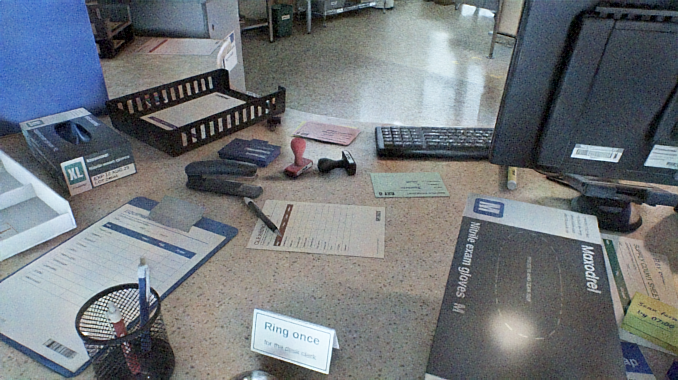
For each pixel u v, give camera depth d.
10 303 0.611
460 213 0.818
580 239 0.425
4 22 0.955
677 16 0.509
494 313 0.345
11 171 0.876
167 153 0.982
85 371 0.530
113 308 0.430
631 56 0.554
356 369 0.539
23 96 1.030
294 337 0.536
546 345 0.321
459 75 3.945
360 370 0.538
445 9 6.496
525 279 0.378
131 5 1.842
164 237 0.737
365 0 5.908
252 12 5.134
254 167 0.831
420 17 5.992
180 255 0.700
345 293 0.644
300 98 3.406
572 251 0.410
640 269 0.695
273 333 0.544
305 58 4.295
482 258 0.399
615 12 0.520
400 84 3.717
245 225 0.776
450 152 0.990
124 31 1.771
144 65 1.521
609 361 0.310
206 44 1.759
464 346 0.319
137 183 0.885
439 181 0.908
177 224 0.760
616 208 0.796
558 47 0.580
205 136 1.047
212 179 0.887
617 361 0.310
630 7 0.519
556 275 0.382
